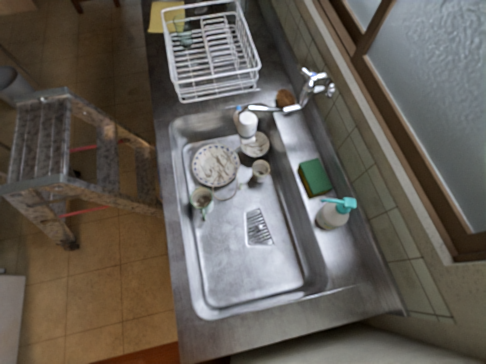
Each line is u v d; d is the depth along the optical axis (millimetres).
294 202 844
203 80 960
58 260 1461
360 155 626
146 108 1901
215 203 949
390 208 556
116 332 1314
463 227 434
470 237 424
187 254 707
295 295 717
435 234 474
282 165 896
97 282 1412
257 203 948
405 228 523
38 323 1333
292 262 862
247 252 877
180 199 784
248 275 846
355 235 704
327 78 703
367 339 638
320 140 799
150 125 1838
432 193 482
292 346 730
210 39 1051
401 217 528
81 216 1566
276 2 960
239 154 1033
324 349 641
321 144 798
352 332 726
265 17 1080
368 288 665
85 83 2005
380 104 571
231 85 948
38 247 1491
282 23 943
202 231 906
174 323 1329
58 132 922
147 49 1029
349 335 705
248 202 950
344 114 659
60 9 2377
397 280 583
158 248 1485
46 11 2366
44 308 1361
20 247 1492
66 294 1388
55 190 872
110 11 2361
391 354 516
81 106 1058
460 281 426
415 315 546
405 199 513
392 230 564
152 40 1050
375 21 535
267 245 893
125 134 1292
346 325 815
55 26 2280
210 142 1051
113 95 1954
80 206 1592
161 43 1043
